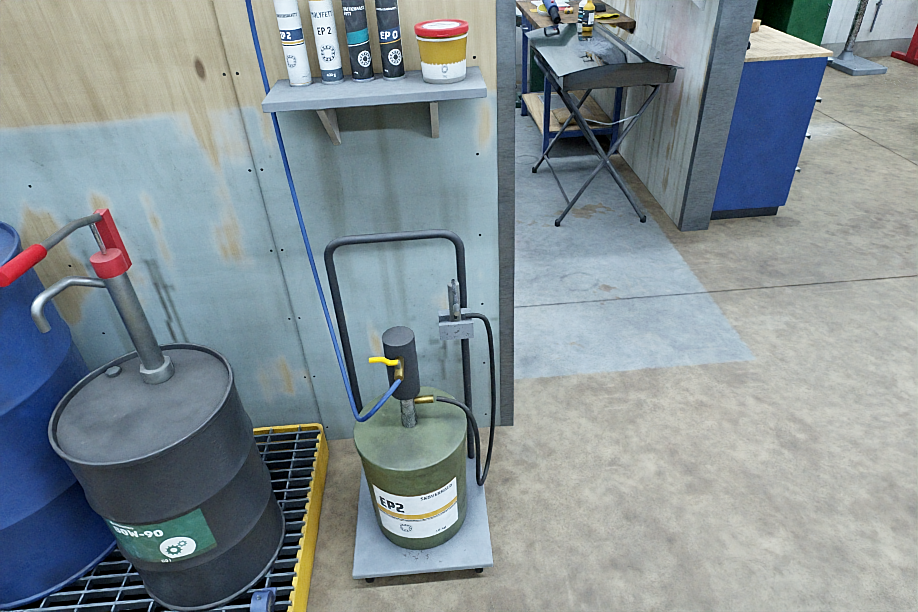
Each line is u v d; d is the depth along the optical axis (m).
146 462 1.235
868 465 1.997
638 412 2.245
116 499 1.283
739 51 2.809
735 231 3.327
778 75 2.989
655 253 3.178
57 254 1.700
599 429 2.186
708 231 3.343
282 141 1.454
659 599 1.663
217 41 1.408
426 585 1.730
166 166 1.574
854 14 5.890
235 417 1.411
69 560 1.603
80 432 1.303
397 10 1.331
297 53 1.355
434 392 1.716
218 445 1.350
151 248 1.709
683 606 1.644
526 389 2.377
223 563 1.490
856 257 3.048
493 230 1.746
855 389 2.287
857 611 1.610
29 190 1.587
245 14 1.379
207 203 1.641
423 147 1.589
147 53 1.413
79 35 1.382
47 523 1.519
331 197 1.654
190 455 1.290
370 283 1.825
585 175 4.054
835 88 5.341
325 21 1.323
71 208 1.624
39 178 1.570
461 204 1.692
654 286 2.924
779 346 2.513
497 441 2.163
